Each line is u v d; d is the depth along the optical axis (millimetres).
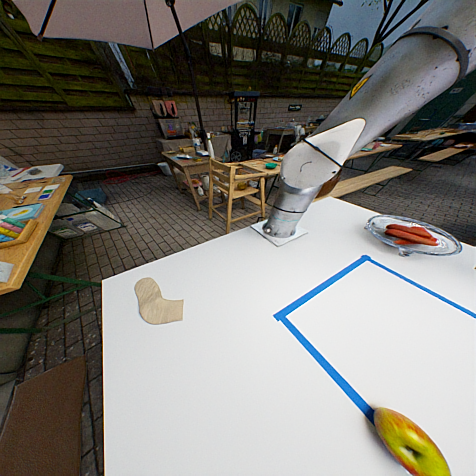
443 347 318
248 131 3170
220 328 354
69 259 1331
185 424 246
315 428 240
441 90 166
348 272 468
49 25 1340
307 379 284
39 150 2448
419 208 1880
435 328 345
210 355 315
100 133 2629
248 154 4170
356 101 191
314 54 3290
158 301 388
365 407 256
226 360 308
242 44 2630
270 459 220
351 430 238
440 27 132
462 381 278
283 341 332
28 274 558
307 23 2809
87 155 2781
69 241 1518
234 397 268
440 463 184
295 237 582
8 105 1979
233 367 300
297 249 551
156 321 364
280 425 243
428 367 294
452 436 232
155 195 2346
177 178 2289
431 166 3201
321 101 4238
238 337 339
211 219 1784
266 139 4388
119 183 2793
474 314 366
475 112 3562
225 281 453
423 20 139
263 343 330
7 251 517
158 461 220
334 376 286
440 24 132
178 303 396
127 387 281
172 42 2233
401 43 153
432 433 234
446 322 354
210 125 3367
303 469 213
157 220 1792
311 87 3843
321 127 234
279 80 3363
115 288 442
